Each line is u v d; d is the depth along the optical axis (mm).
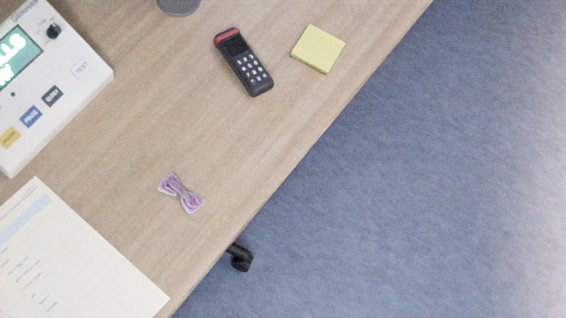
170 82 1458
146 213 1346
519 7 2644
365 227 2228
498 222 2296
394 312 2137
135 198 1355
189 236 1341
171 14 1513
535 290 2224
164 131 1415
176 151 1402
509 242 2274
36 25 1369
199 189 1379
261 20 1544
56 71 1373
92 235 1314
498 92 2486
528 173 2380
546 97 2506
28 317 1243
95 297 1272
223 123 1439
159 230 1337
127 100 1430
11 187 1330
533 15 2639
